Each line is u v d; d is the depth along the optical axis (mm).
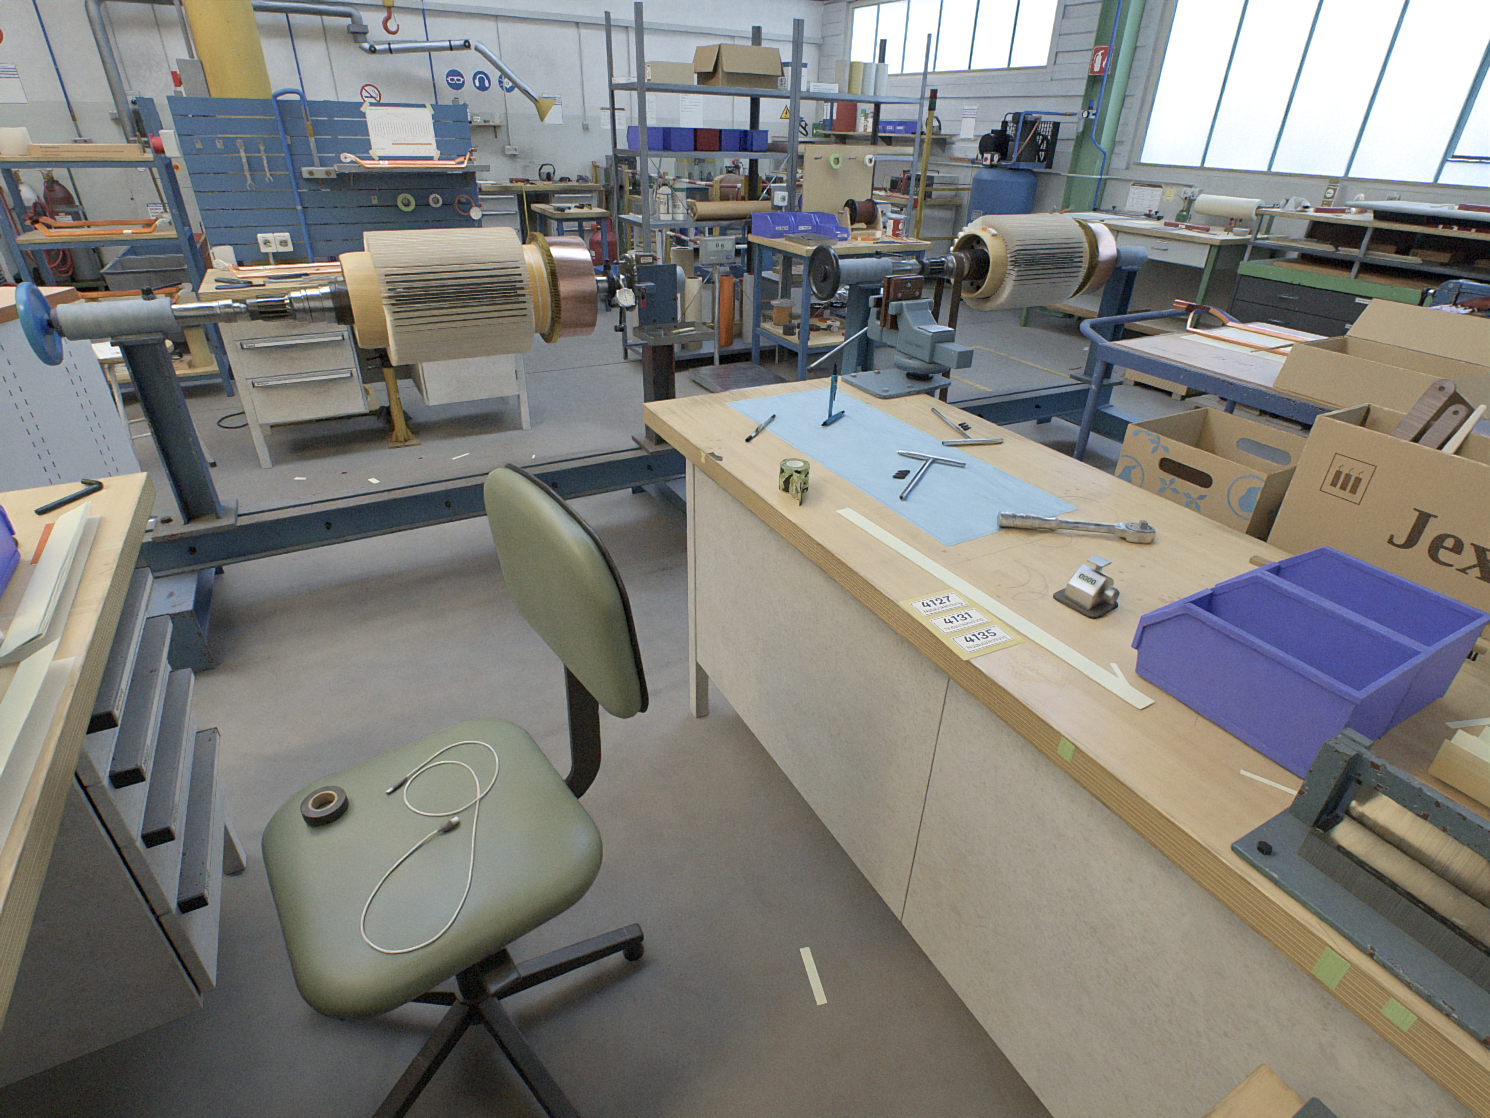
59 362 1973
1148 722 880
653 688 2215
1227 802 776
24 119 6308
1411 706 870
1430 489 1133
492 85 7840
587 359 5236
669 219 4661
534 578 1067
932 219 7811
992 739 1036
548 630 1118
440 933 978
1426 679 849
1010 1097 1296
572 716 1211
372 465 3557
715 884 1649
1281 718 810
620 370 5027
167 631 1291
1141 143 6144
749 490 1423
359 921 988
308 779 1871
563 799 1185
